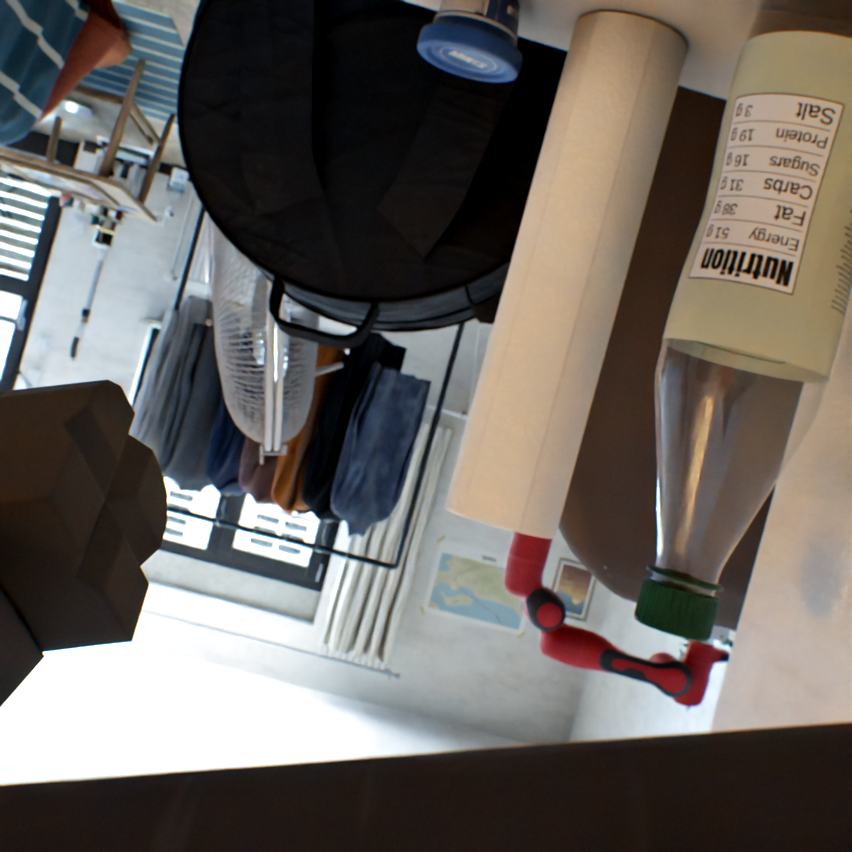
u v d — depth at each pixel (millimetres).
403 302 865
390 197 857
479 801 51
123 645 6262
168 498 6585
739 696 588
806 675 523
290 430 1195
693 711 4847
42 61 2416
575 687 6552
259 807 54
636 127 543
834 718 488
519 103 867
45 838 54
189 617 6354
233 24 905
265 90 869
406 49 881
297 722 5727
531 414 541
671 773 51
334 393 4603
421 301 868
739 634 609
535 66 870
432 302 880
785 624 558
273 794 54
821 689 506
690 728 4830
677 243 760
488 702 6511
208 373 4622
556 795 51
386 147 872
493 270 853
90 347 6271
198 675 6079
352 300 863
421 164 848
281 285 882
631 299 757
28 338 6241
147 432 4603
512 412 542
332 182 872
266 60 872
